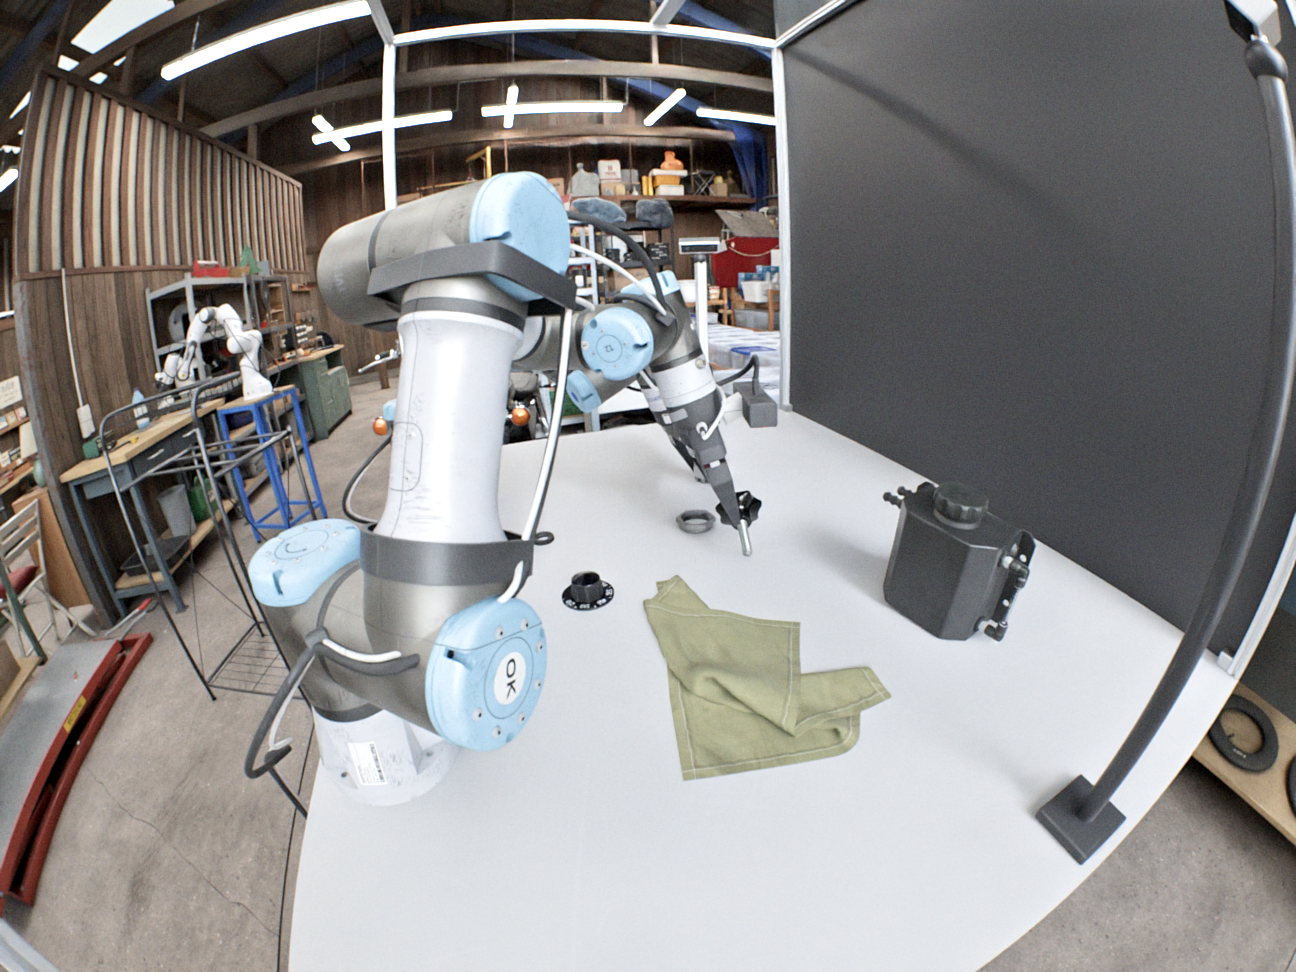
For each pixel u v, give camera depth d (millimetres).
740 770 363
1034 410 621
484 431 259
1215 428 356
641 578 626
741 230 6222
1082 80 373
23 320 938
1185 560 410
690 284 3880
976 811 297
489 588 255
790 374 1287
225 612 1904
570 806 336
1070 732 340
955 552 445
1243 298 285
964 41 512
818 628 521
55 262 1126
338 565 281
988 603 468
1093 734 331
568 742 395
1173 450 416
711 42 5382
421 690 225
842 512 768
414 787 328
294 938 195
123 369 1926
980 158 586
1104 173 407
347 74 5733
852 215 914
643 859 296
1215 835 670
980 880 245
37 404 1130
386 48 702
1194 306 351
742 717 415
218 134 3160
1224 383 335
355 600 256
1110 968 518
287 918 737
